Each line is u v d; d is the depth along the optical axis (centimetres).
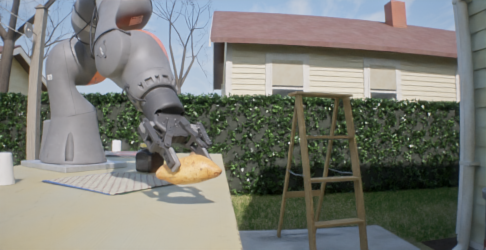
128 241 39.2
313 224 214.0
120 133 459.3
